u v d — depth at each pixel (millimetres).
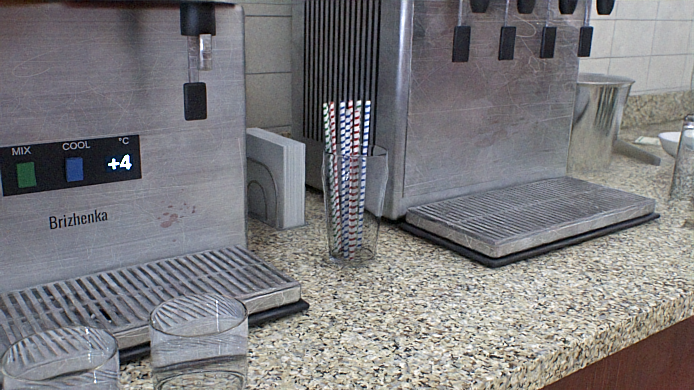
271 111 1239
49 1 651
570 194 1099
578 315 751
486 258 878
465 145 1052
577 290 817
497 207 1021
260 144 1016
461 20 921
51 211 697
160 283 711
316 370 625
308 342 675
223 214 818
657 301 793
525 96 1109
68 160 684
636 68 1911
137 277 764
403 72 948
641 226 1064
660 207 1168
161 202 767
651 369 915
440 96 995
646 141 1699
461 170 1061
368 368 631
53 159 683
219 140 791
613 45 1819
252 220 1038
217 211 812
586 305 777
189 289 703
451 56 988
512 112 1100
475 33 1006
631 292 816
